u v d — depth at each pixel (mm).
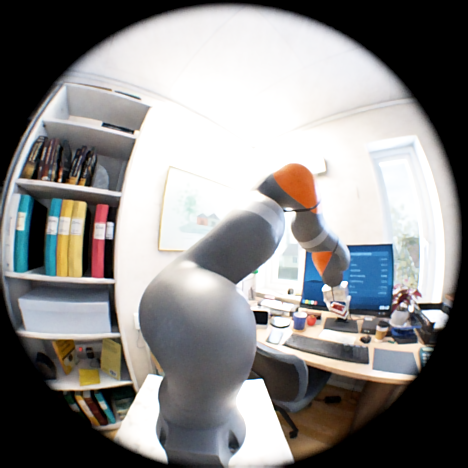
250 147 1653
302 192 354
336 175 992
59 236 363
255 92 886
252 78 749
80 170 423
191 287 171
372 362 310
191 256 258
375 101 578
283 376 406
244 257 272
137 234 836
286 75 673
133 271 805
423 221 537
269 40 411
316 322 803
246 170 1586
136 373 687
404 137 497
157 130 902
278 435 156
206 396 118
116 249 530
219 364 125
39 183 278
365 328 531
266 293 1385
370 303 557
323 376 536
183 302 151
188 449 79
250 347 154
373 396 286
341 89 636
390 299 481
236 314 162
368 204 803
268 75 703
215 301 162
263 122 1242
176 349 126
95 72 424
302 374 382
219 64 634
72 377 295
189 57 555
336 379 732
